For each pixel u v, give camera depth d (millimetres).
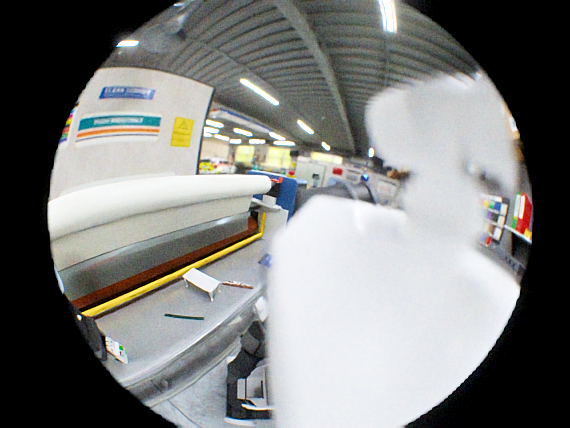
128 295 230
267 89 3295
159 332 221
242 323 1093
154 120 976
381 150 92
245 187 585
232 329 998
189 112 1342
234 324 1057
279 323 57
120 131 635
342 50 1262
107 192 147
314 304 55
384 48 869
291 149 11614
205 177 427
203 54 1385
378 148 94
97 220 125
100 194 128
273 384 52
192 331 287
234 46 1352
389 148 82
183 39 311
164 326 251
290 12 477
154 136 1074
